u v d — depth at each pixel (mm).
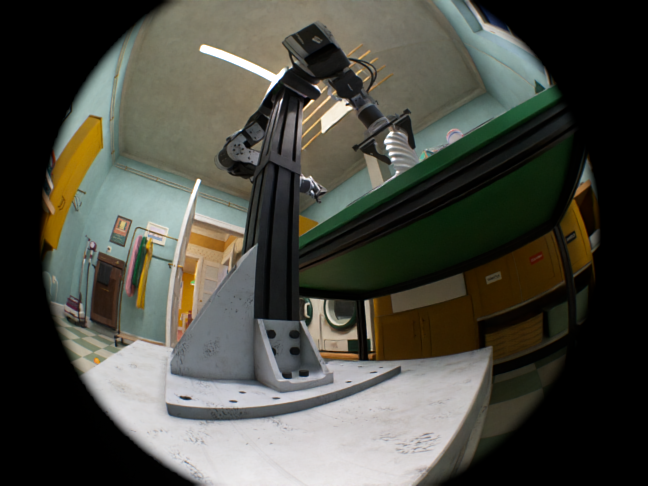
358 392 148
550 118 108
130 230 1958
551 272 534
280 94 454
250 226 281
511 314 1007
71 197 726
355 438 64
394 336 1300
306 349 201
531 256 685
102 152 1342
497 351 714
